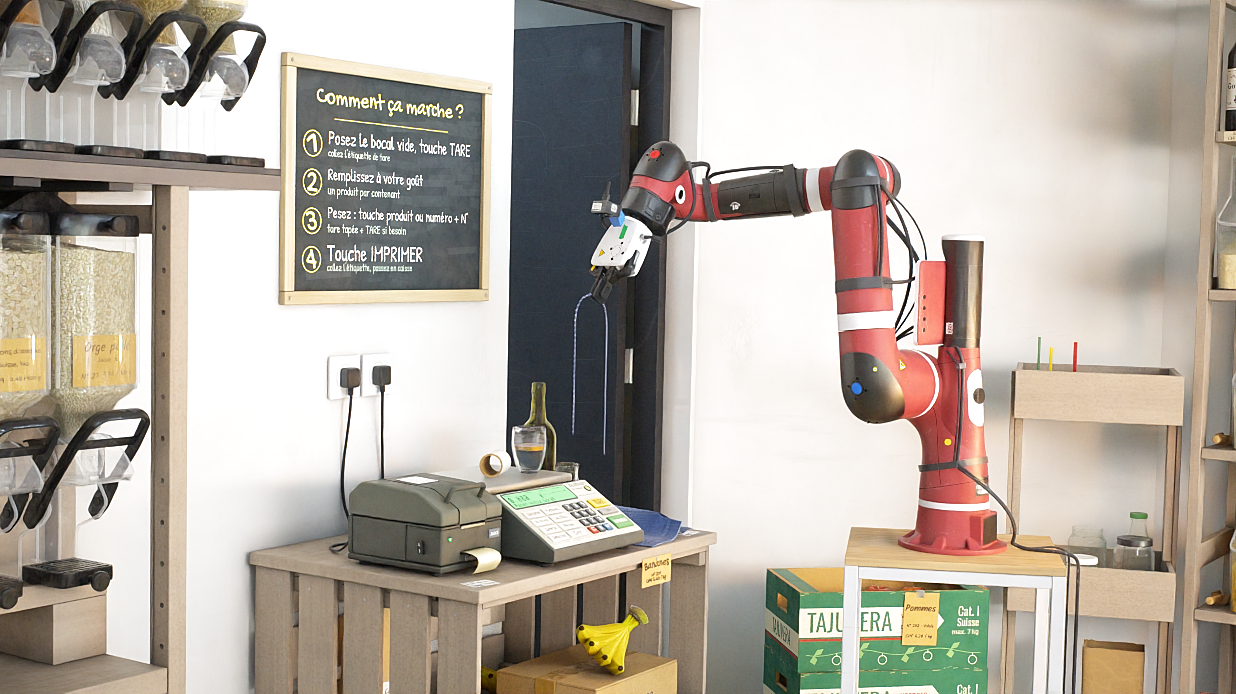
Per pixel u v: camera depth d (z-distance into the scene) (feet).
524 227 14.913
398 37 11.083
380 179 10.973
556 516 10.114
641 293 14.486
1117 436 14.564
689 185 11.085
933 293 10.494
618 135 14.308
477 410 11.983
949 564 10.198
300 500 10.564
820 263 14.394
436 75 11.330
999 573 10.155
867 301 10.223
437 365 11.592
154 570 8.438
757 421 14.466
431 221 11.416
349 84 10.686
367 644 9.692
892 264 14.412
